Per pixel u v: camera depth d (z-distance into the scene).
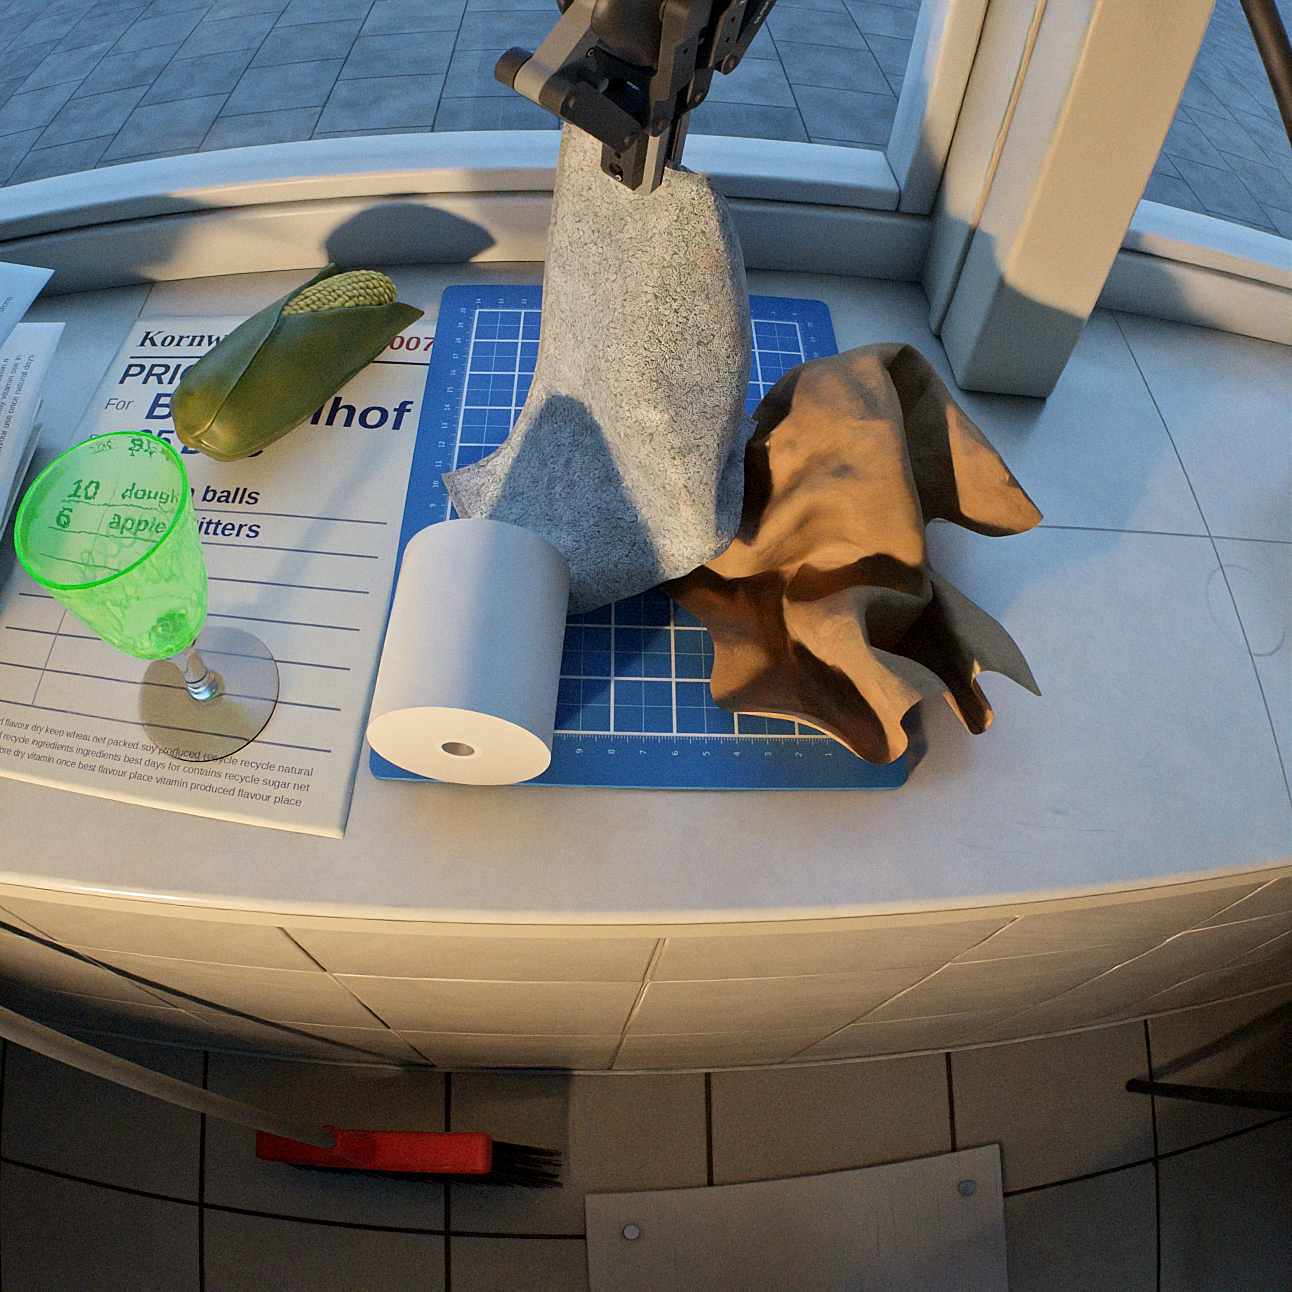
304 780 0.400
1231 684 0.438
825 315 0.552
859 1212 0.988
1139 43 0.325
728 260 0.358
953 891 0.384
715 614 0.413
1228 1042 1.087
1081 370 0.549
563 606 0.393
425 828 0.392
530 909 0.377
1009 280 0.456
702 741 0.413
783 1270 0.951
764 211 0.541
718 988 0.638
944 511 0.419
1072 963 0.671
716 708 0.421
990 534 0.425
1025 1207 0.990
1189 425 0.533
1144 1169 1.003
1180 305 0.576
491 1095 1.070
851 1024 0.837
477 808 0.398
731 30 0.269
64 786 0.391
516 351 0.526
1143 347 0.568
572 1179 1.020
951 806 0.403
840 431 0.389
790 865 0.389
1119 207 0.407
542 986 0.619
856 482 0.383
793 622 0.412
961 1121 1.055
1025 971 0.675
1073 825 0.399
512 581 0.372
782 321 0.547
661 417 0.371
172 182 0.521
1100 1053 1.093
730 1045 0.915
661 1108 1.068
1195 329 0.586
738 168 0.531
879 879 0.386
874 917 0.384
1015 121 0.413
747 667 0.421
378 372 0.520
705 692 0.424
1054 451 0.512
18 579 0.445
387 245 0.558
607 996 0.653
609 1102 1.071
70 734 0.404
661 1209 0.992
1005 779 0.410
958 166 0.494
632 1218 0.986
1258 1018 1.102
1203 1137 1.017
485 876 0.383
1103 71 0.342
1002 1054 1.099
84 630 0.431
